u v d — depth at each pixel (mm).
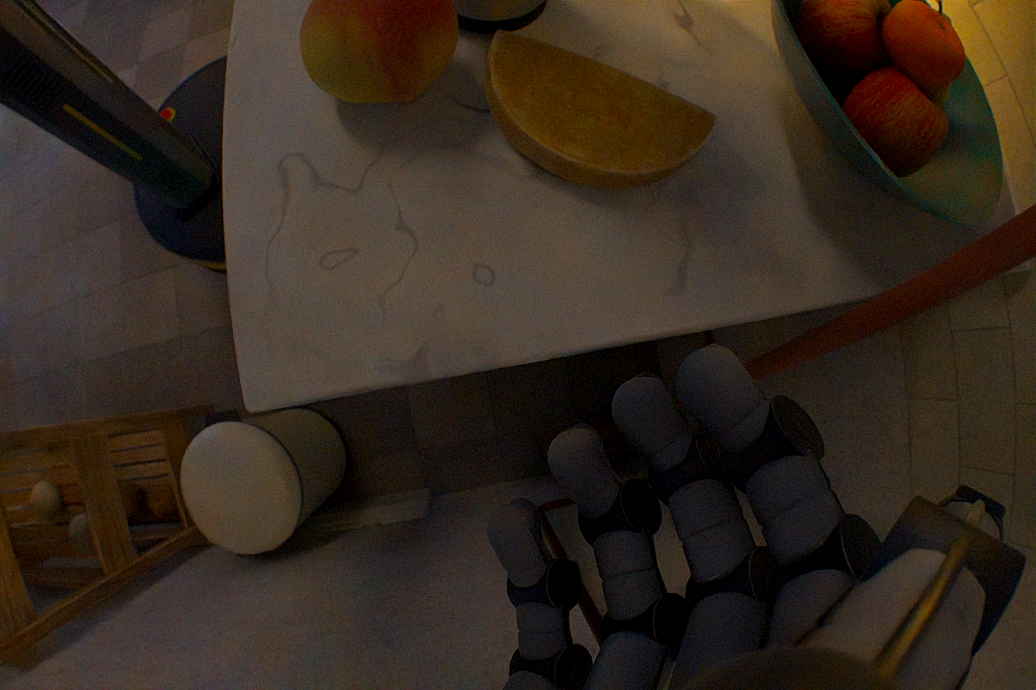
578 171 229
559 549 575
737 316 259
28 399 935
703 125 228
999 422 300
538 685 80
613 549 91
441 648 436
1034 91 184
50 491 547
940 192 243
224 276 1040
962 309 335
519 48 219
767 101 268
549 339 245
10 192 919
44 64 286
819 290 268
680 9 263
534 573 92
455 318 239
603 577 92
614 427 887
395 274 236
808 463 65
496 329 242
